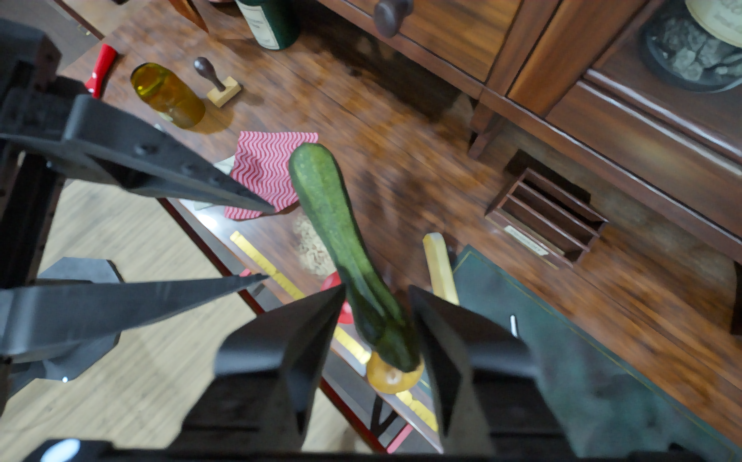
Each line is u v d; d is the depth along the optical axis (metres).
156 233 0.438
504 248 0.390
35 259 0.097
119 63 0.513
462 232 0.399
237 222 0.422
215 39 0.515
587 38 0.139
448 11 0.178
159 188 0.121
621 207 0.395
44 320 0.072
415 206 0.413
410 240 0.400
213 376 0.066
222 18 0.527
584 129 0.179
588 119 0.172
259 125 0.463
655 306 0.361
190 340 0.395
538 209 0.381
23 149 0.089
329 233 0.153
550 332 0.360
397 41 0.229
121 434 0.370
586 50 0.144
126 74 0.506
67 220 0.453
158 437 0.366
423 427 0.341
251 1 0.415
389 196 0.419
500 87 0.197
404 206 0.414
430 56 0.218
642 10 0.120
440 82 0.464
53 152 0.091
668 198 0.178
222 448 0.051
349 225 0.157
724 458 0.317
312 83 0.478
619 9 0.123
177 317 0.404
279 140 0.447
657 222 0.387
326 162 0.165
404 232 0.404
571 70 0.156
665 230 0.384
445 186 0.418
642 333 0.354
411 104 0.457
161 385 0.382
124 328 0.084
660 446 0.323
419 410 0.346
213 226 0.423
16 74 0.087
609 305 0.364
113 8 0.605
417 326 0.123
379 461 0.053
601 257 0.380
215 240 1.373
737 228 0.163
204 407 0.058
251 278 0.119
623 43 0.134
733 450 0.318
